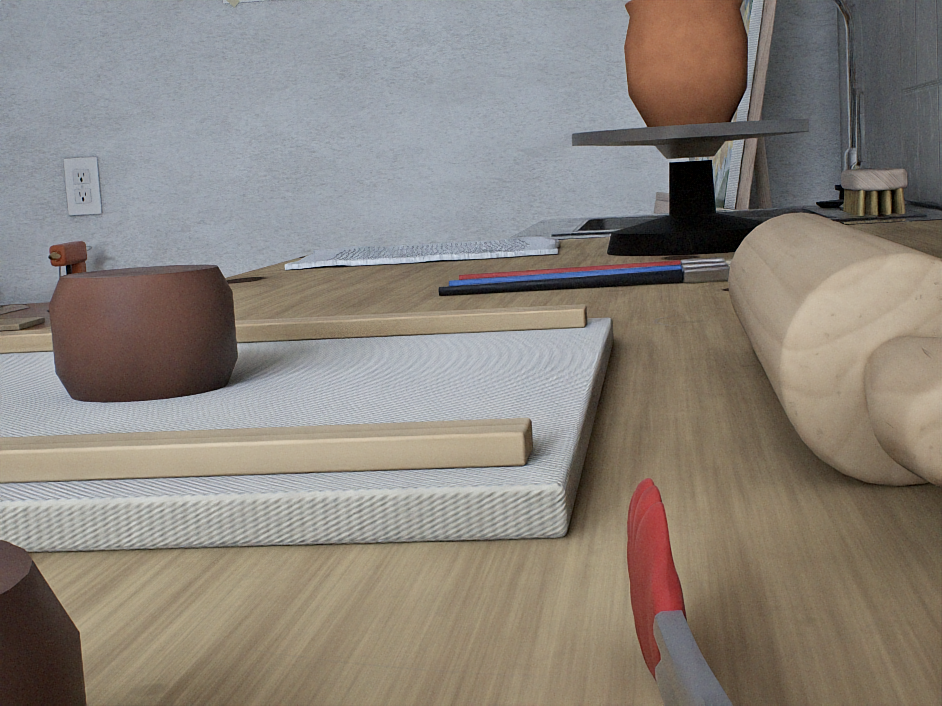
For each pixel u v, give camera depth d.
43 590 0.159
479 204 2.936
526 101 2.899
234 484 0.336
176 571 0.310
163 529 0.328
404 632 0.260
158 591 0.296
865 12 2.435
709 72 1.219
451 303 0.897
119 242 3.033
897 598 0.263
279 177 2.976
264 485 0.333
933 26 1.820
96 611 0.284
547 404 0.423
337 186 2.965
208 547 0.329
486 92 2.905
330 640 0.258
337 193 2.967
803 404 0.347
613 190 2.901
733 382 0.523
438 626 0.263
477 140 2.920
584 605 0.270
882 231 1.382
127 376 0.472
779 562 0.291
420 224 2.955
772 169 2.860
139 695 0.236
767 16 2.292
